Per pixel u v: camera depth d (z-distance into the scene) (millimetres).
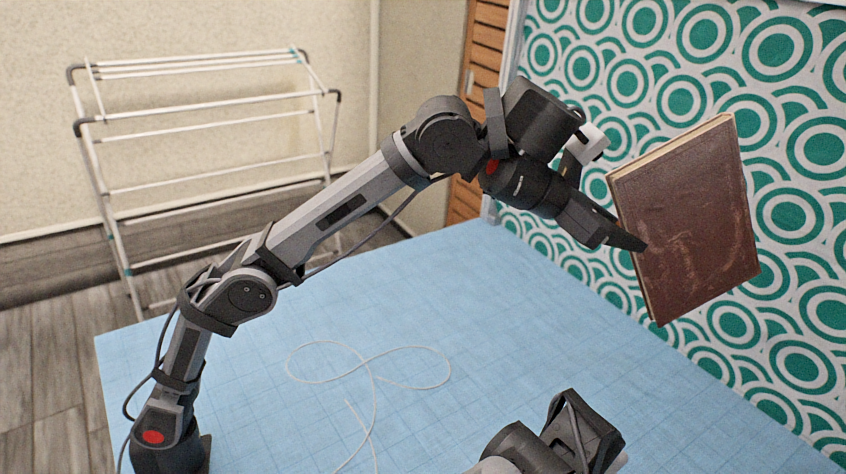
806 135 769
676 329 1039
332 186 541
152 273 2561
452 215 2510
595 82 1056
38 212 2139
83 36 1945
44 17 1858
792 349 861
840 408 825
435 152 479
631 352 1036
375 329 1042
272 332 1014
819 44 729
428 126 465
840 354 805
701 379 987
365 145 2909
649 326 1094
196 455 742
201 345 616
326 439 819
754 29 791
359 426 844
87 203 2227
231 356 953
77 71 1985
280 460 783
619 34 984
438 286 1177
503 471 387
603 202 1115
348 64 2614
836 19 708
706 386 973
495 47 1969
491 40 1978
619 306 1149
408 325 1059
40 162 2059
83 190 2194
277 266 551
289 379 917
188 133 2327
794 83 765
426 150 477
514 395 922
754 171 841
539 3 1127
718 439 872
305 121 2628
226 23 2201
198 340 607
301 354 970
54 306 2316
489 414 883
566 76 1115
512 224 1390
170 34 2102
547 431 475
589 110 1086
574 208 529
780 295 856
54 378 1982
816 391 847
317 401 881
